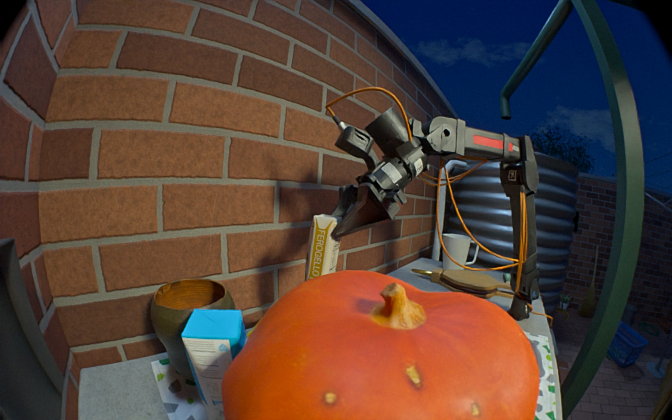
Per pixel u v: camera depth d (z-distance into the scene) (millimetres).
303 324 142
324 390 84
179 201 316
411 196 935
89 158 190
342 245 636
